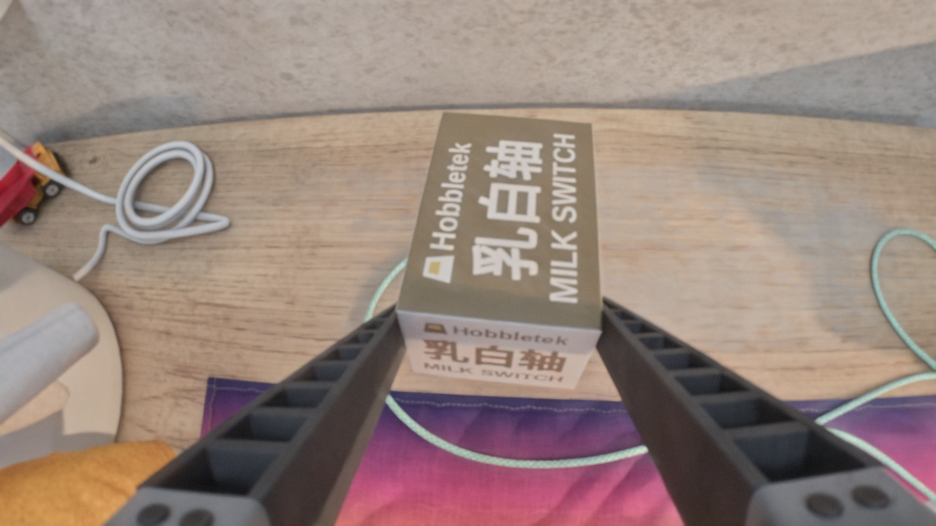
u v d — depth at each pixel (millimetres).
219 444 74
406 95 333
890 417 228
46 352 101
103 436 255
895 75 262
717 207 280
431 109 347
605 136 303
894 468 217
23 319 209
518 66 300
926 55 240
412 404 261
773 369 247
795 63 269
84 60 288
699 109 325
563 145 187
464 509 241
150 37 274
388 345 139
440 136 190
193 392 277
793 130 291
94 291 308
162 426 272
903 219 264
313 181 315
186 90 328
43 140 386
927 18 216
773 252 267
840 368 242
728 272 267
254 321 288
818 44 251
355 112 354
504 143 188
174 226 317
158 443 172
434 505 243
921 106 284
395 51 292
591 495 236
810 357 246
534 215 167
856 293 254
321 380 112
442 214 168
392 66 305
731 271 267
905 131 283
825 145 286
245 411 86
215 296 296
